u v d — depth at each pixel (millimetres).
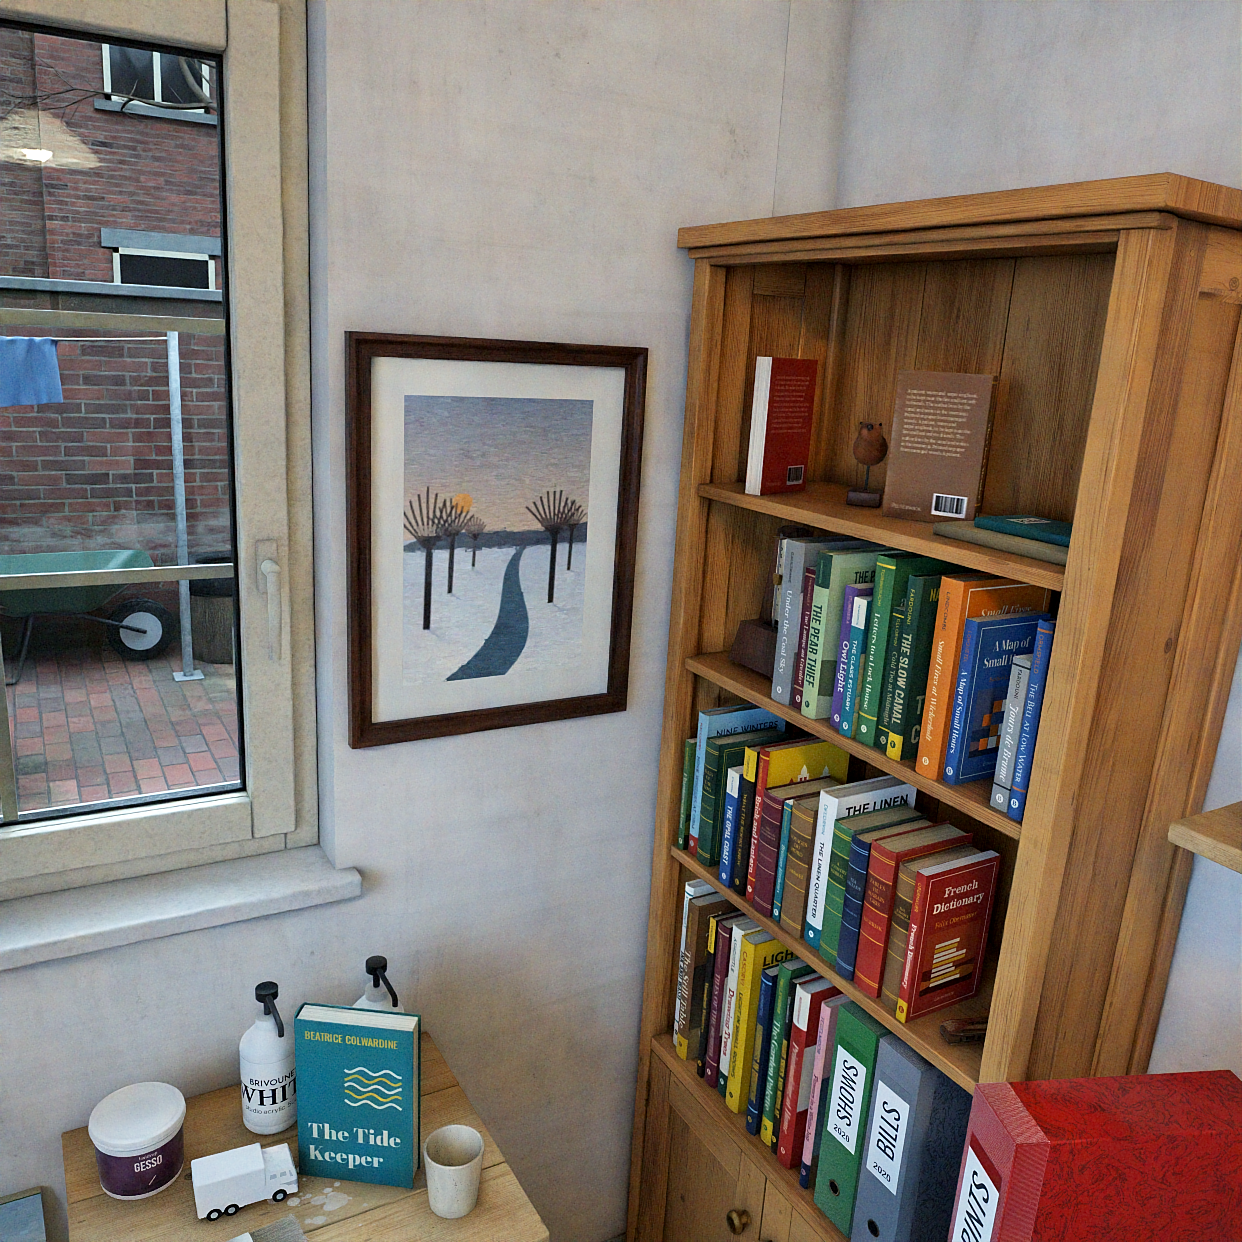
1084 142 1262
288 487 1418
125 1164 1266
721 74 1494
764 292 1547
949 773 1192
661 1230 1828
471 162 1348
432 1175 1271
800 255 1305
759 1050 1540
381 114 1279
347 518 1374
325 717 1479
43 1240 1385
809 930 1435
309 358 1391
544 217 1416
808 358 1617
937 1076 1269
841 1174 1396
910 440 1304
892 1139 1303
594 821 1711
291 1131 1415
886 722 1274
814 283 1588
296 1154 1376
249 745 1460
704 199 1531
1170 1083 882
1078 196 941
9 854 1333
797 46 1544
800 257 1305
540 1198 1860
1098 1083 878
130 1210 1270
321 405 1368
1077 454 1289
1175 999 1246
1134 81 1199
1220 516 1071
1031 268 1324
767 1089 1545
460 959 1646
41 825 1365
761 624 1569
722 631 1665
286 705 1469
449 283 1373
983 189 1397
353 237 1299
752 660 1558
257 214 1295
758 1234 1557
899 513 1329
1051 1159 812
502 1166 1378
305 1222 1270
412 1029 1283
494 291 1407
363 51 1251
